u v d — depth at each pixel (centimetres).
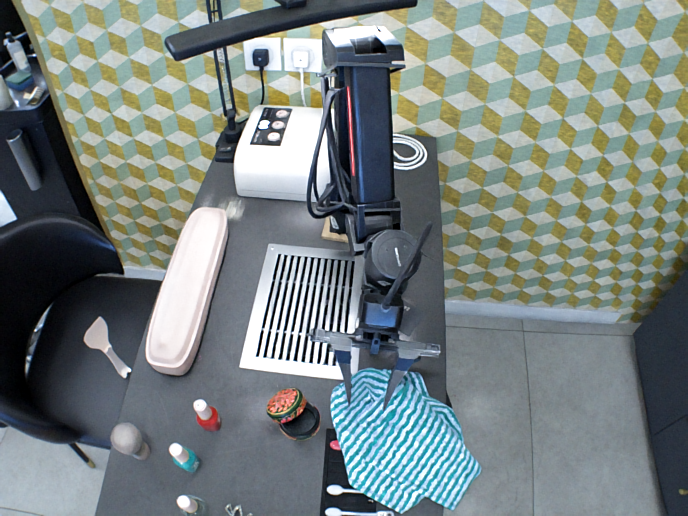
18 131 111.8
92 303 109.7
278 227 90.4
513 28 86.7
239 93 106.6
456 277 153.3
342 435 62.4
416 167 102.9
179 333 68.6
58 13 87.5
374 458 60.7
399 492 58.6
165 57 98.9
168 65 100.7
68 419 89.6
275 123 93.8
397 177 100.6
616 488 124.6
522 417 143.3
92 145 121.2
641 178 111.8
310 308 83.4
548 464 132.2
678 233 125.5
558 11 81.3
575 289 152.8
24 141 112.5
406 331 76.8
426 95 103.0
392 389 59.5
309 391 69.8
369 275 60.9
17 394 81.1
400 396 63.5
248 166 89.5
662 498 121.3
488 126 107.5
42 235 97.4
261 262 85.0
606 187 116.4
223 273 83.1
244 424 65.8
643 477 126.2
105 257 110.4
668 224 123.2
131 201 138.8
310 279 86.7
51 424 77.3
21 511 112.3
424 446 60.3
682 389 116.4
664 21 77.1
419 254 57.4
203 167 125.9
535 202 124.4
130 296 112.1
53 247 101.2
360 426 64.1
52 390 93.2
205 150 121.1
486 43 90.6
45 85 121.0
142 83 104.7
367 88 56.9
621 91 92.9
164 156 123.5
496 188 122.3
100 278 115.9
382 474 60.3
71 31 91.6
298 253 86.4
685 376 116.1
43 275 102.1
